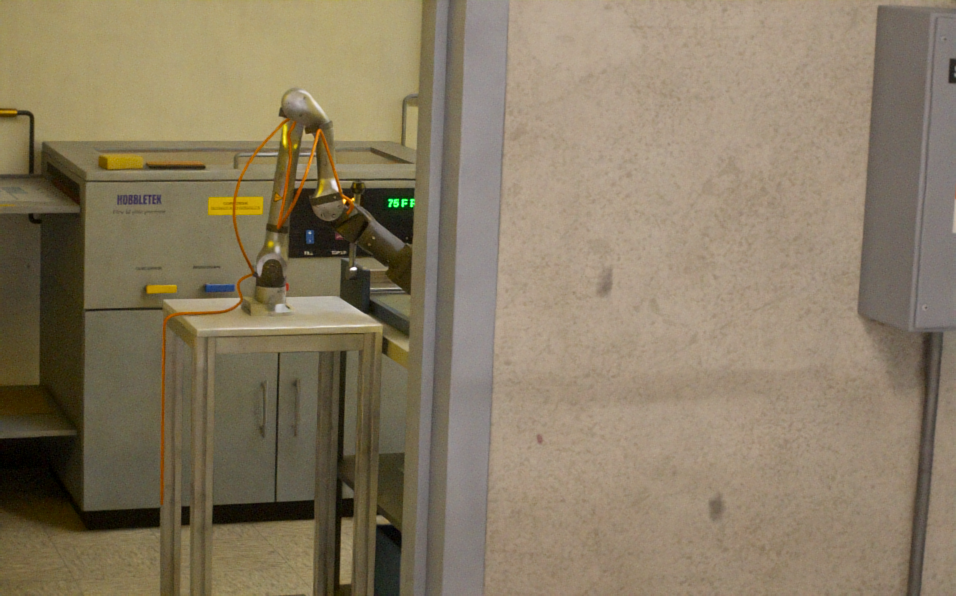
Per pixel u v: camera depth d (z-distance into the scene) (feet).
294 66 22.961
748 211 8.090
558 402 7.948
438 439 7.873
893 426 8.485
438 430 7.871
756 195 8.091
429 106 7.756
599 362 7.979
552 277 7.854
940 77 7.818
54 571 19.224
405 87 23.440
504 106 7.634
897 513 8.564
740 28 7.950
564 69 7.731
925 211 7.892
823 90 8.116
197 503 14.948
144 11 22.287
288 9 22.830
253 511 21.125
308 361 20.854
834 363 8.337
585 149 7.813
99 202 19.865
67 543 20.092
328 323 15.162
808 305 8.252
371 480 15.367
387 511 15.465
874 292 8.199
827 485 8.422
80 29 22.082
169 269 20.211
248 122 22.889
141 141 22.413
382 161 23.097
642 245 7.959
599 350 7.970
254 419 20.760
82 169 19.956
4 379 22.424
